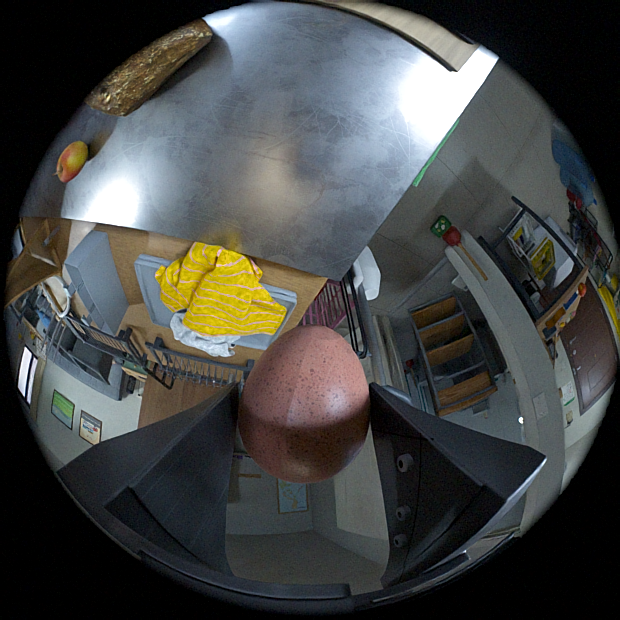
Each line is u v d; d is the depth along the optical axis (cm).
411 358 271.5
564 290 44.1
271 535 124.9
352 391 6.3
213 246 22.7
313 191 20.3
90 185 11.2
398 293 156.0
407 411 5.5
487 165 66.5
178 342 53.1
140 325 45.4
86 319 23.5
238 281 29.3
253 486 171.6
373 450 121.7
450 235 104.2
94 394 128.5
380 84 9.9
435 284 149.0
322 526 138.9
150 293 33.4
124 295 34.6
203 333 36.2
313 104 12.3
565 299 43.1
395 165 17.5
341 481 129.9
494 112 35.2
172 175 15.9
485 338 182.1
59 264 20.5
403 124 13.4
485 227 102.2
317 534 133.1
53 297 27.7
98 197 13.4
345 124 14.1
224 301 31.6
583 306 73.1
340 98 11.7
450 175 78.4
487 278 81.0
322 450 5.4
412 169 17.7
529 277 141.6
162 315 39.4
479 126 48.2
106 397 139.9
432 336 167.1
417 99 10.6
